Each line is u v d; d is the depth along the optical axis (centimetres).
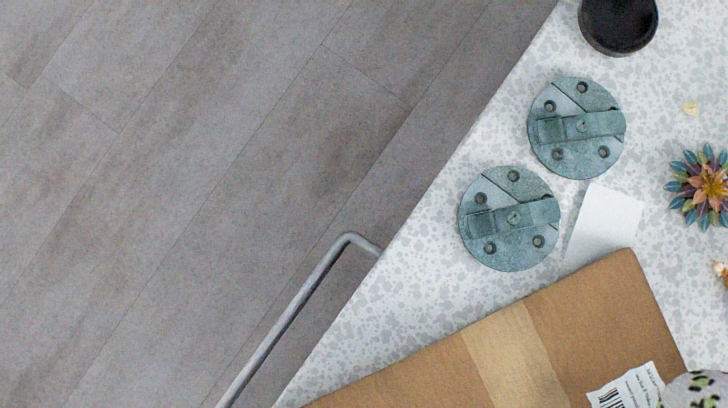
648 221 60.1
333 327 59.3
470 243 59.4
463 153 60.6
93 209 150.6
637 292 58.5
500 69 153.2
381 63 153.3
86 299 148.8
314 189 150.9
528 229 59.5
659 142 60.7
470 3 154.6
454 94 152.7
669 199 60.2
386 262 59.8
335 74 153.1
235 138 151.9
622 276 58.7
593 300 58.5
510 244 59.4
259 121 152.2
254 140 151.9
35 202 150.7
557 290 58.7
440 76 153.1
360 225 150.2
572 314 58.5
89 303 148.8
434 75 153.1
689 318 59.3
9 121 152.4
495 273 59.7
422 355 57.5
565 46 61.4
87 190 151.0
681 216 60.1
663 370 57.6
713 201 59.2
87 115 152.4
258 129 152.1
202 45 153.8
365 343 59.2
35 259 149.6
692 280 59.6
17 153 151.7
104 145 151.8
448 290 59.6
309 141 151.8
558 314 58.5
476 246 59.4
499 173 59.9
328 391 58.8
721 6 61.8
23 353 147.7
